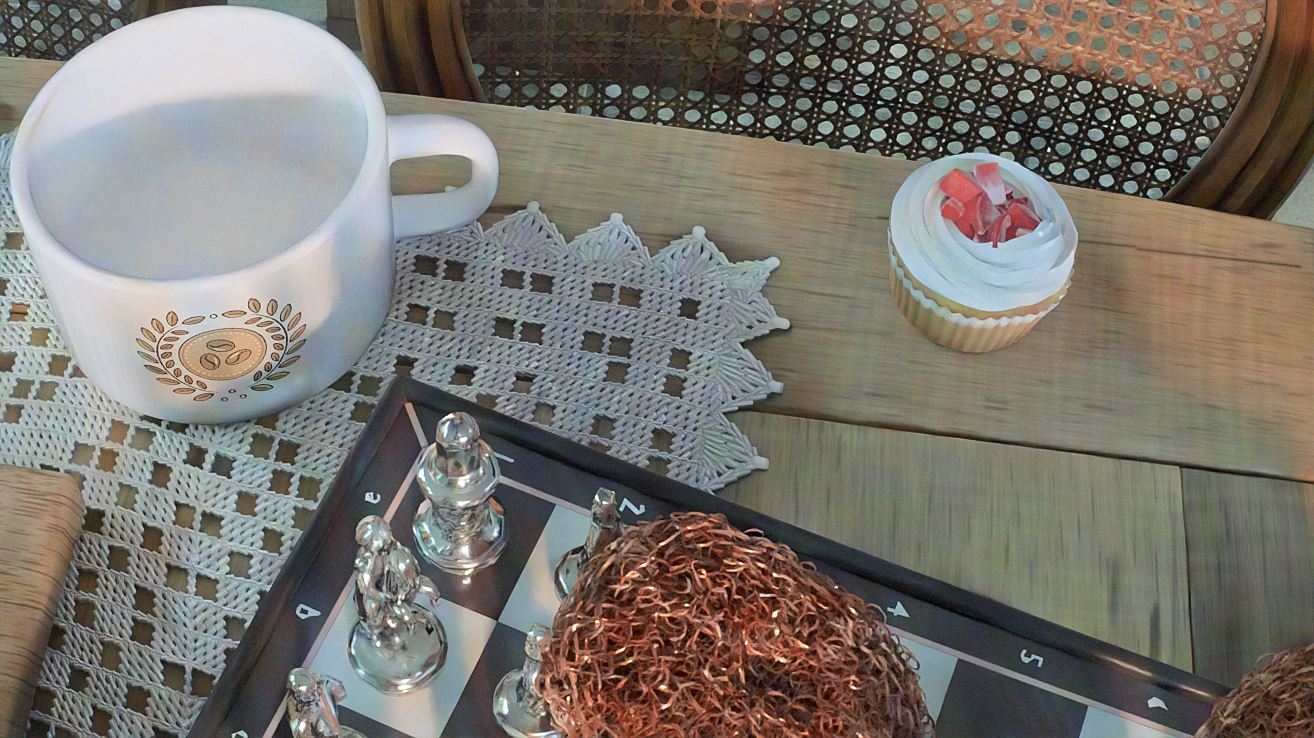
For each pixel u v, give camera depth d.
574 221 0.556
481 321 0.526
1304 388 0.543
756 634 0.358
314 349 0.483
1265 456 0.525
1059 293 0.522
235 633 0.459
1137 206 0.584
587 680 0.338
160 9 0.687
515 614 0.401
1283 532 0.509
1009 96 0.707
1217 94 0.678
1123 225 0.578
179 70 0.511
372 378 0.512
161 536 0.475
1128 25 1.793
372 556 0.343
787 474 0.506
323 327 0.478
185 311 0.440
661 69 0.709
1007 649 0.406
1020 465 0.515
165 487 0.484
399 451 0.425
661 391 0.519
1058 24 0.672
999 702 0.398
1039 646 0.408
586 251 0.546
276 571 0.469
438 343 0.520
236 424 0.496
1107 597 0.490
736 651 0.353
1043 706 0.398
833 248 0.559
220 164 0.546
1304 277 0.573
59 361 0.507
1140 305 0.557
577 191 0.564
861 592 0.413
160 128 0.529
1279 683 0.330
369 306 0.499
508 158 0.570
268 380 0.481
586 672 0.340
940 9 1.773
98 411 0.494
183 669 0.451
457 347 0.520
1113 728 0.395
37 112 0.466
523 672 0.360
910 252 0.514
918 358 0.536
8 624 0.429
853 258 0.557
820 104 0.722
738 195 0.569
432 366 0.517
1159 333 0.551
